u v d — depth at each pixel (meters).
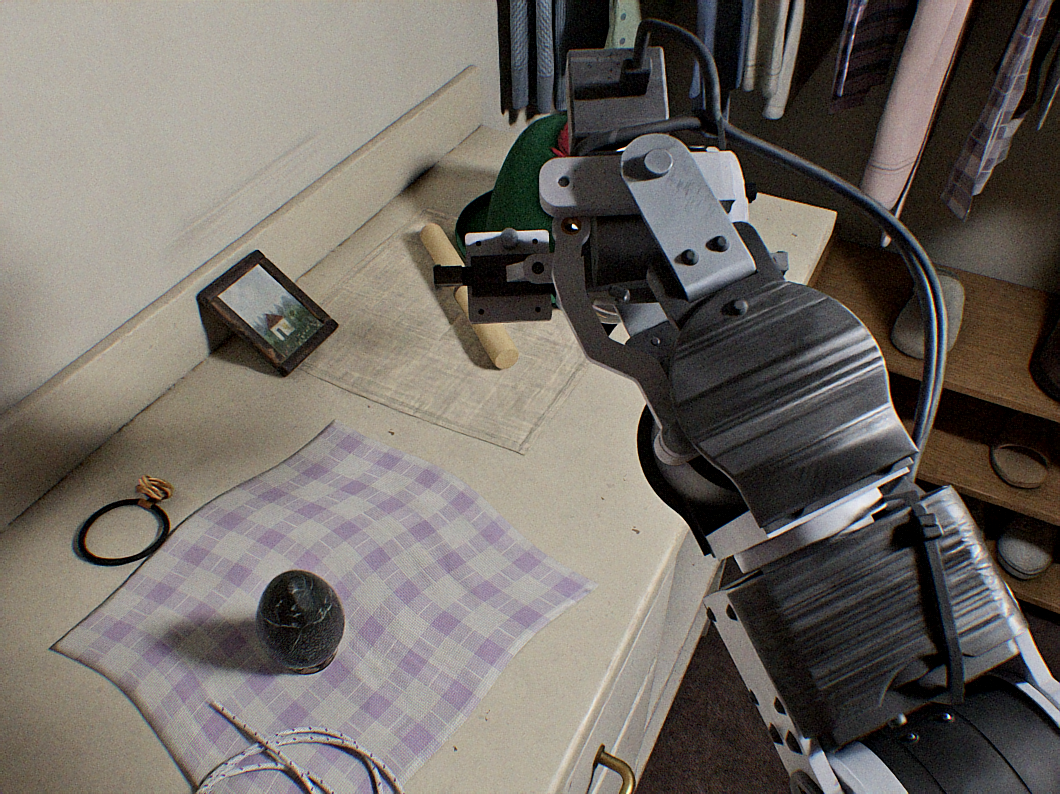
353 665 0.560
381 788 0.501
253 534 0.636
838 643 0.250
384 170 0.933
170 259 0.722
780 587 0.252
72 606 0.594
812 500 0.250
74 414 0.666
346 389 0.746
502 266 0.434
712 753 1.380
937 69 0.879
